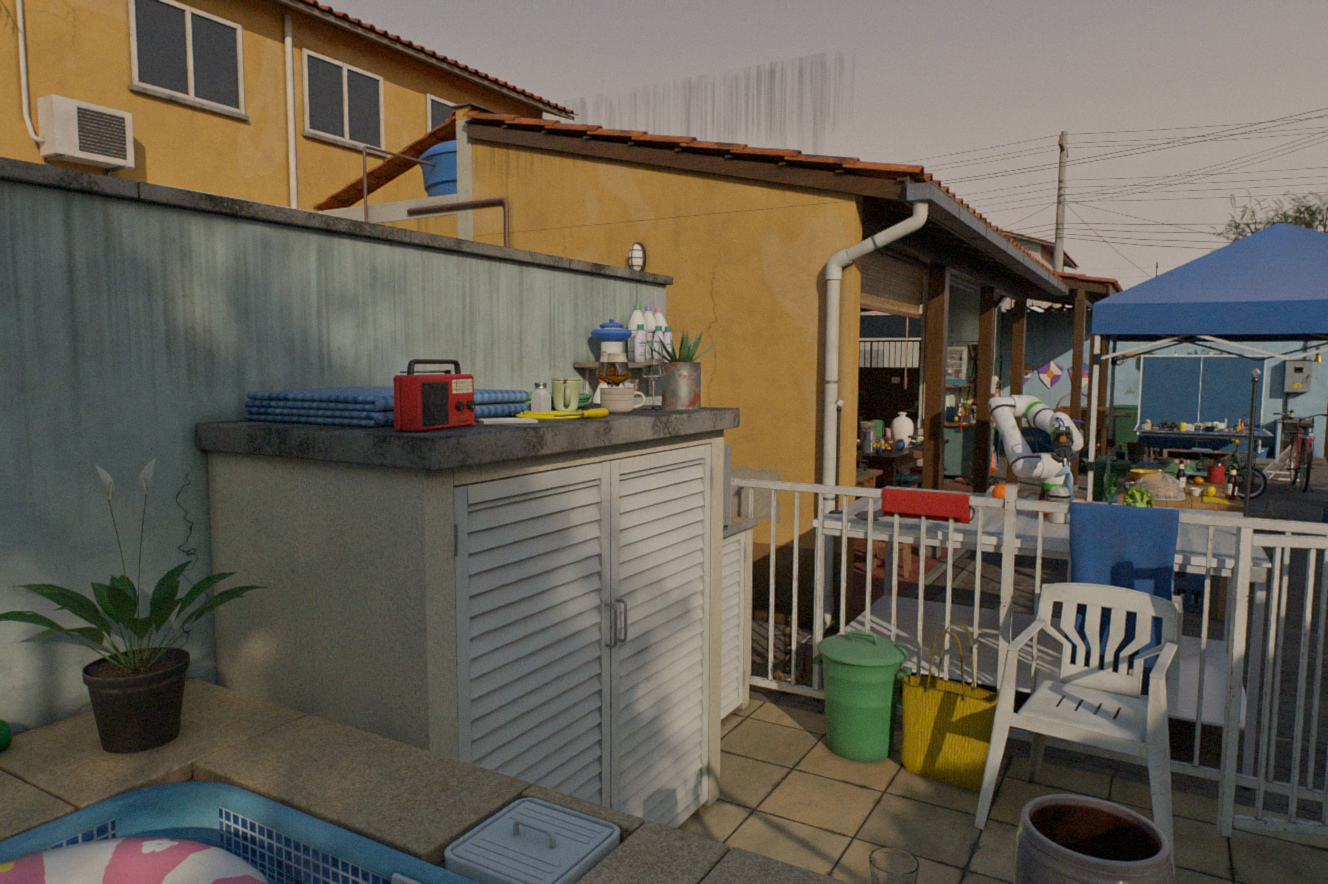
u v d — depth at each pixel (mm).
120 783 1684
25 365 1887
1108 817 1118
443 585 1931
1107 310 5433
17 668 1903
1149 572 3233
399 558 1921
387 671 1969
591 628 2476
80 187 1937
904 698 3441
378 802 1614
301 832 1531
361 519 1974
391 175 10614
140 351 2096
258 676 2215
